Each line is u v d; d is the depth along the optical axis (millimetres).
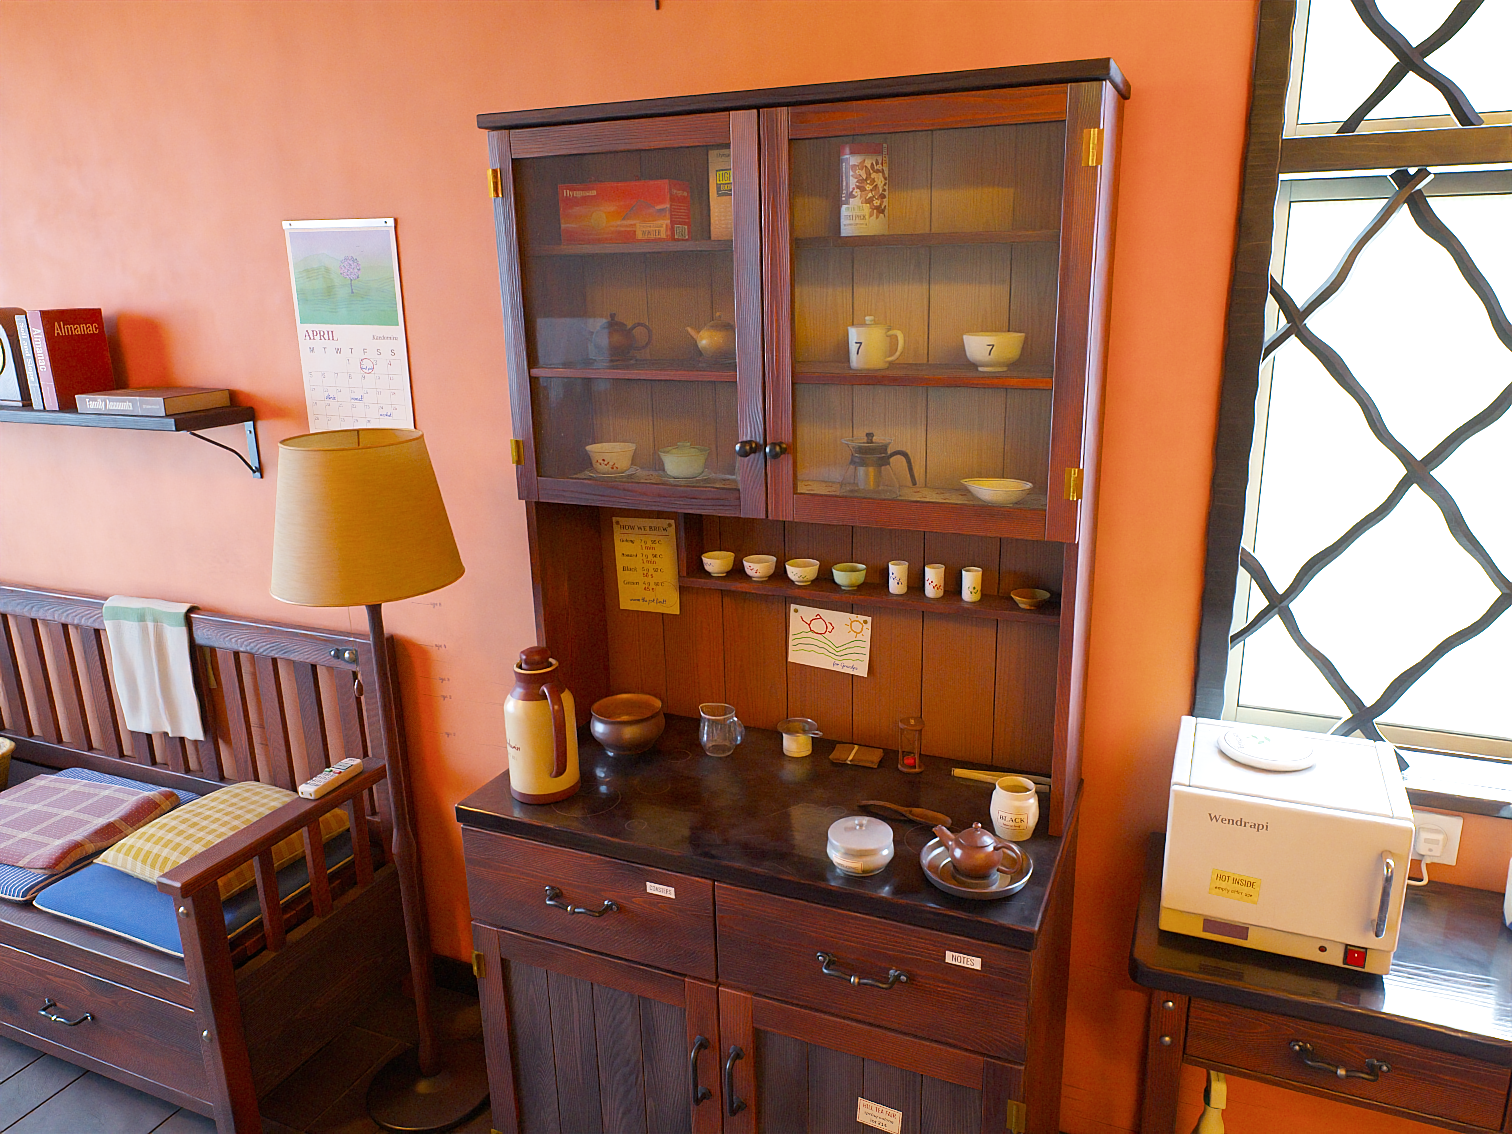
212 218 2388
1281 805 1449
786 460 1703
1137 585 1794
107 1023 2279
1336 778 1517
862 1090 1673
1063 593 1604
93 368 2545
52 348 2452
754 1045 1734
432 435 2300
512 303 1829
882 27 1727
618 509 2131
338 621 2555
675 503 1804
